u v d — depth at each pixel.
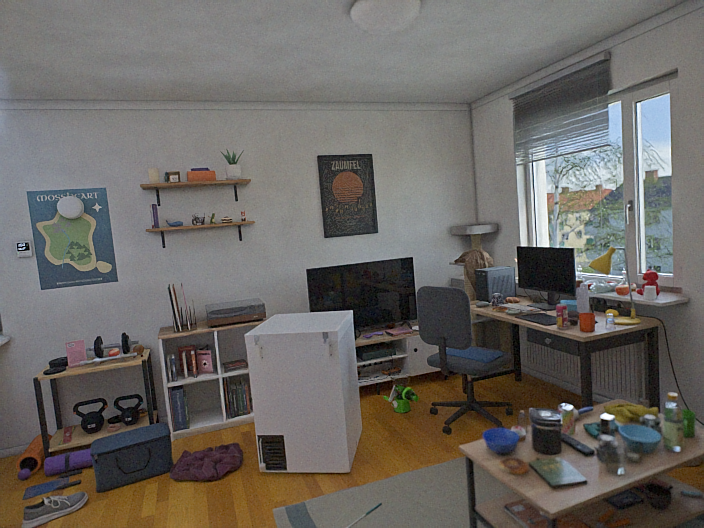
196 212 3.578
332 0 2.115
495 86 3.813
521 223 3.896
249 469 2.786
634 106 2.903
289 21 2.292
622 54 2.847
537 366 3.739
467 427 3.092
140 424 3.256
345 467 2.630
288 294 3.862
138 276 3.464
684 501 1.930
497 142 4.045
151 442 2.771
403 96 3.883
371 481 2.547
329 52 2.750
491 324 4.418
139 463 2.748
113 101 3.326
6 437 3.236
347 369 2.781
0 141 3.127
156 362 3.542
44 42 2.295
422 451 2.825
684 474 2.369
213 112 3.579
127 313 3.453
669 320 2.750
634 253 2.993
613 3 2.402
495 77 3.556
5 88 2.894
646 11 2.541
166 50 2.519
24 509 2.379
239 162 3.666
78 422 3.384
